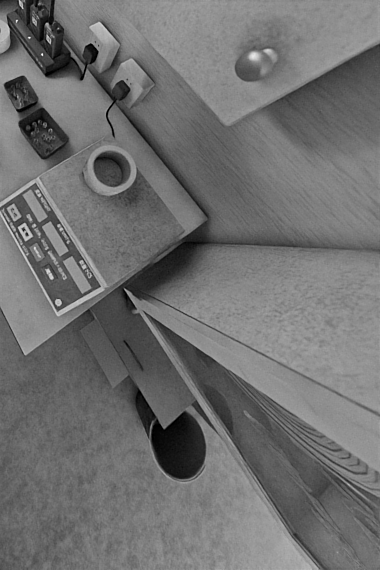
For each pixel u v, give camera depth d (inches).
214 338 14.57
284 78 10.35
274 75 10.60
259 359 11.88
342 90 11.49
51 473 44.90
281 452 14.81
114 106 27.71
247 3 10.14
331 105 12.10
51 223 20.91
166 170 25.46
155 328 25.89
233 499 44.21
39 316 21.17
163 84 20.70
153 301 22.27
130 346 38.04
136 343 38.17
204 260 23.50
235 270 19.27
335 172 13.36
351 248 14.59
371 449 8.08
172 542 42.39
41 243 20.96
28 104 26.28
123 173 20.95
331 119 12.37
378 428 7.72
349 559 14.20
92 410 47.83
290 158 14.98
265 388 12.06
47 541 42.19
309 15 8.77
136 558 41.73
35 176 25.03
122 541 42.33
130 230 19.88
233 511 43.72
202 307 17.61
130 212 20.33
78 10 25.55
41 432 46.68
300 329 11.99
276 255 18.02
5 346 50.86
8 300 21.51
